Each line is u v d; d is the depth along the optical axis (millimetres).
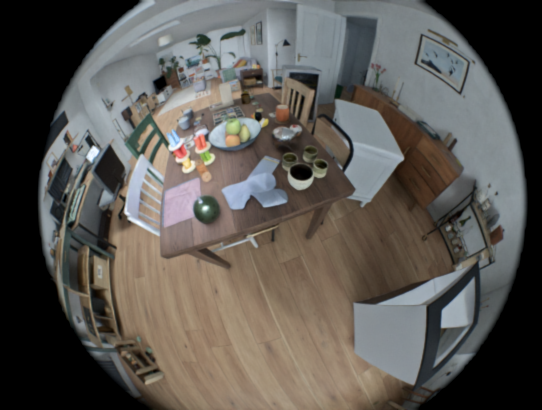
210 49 3405
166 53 2848
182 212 536
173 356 597
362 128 925
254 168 655
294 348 782
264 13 1482
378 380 465
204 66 4189
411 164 1174
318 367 672
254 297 1000
